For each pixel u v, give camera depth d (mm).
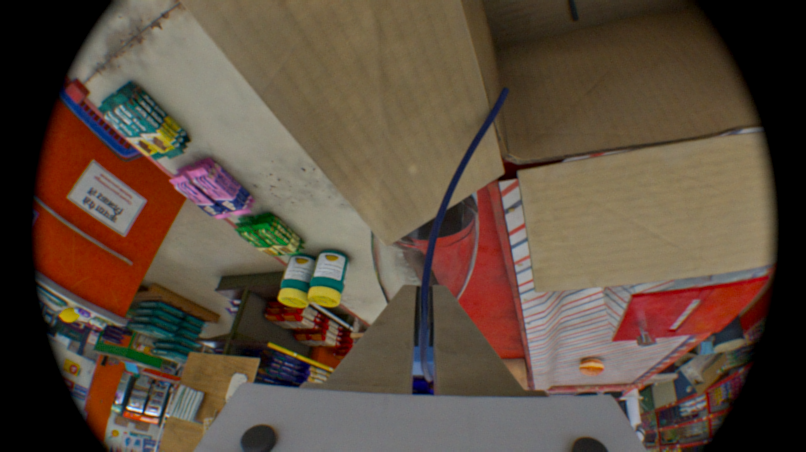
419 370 203
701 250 175
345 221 506
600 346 1017
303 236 558
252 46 105
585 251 199
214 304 3727
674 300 307
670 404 4498
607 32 237
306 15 105
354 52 120
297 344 3196
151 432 8154
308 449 52
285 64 113
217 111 345
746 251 165
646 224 182
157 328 3339
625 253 191
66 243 1076
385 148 154
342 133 140
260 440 52
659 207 177
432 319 132
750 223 160
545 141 201
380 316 130
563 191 193
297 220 517
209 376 2299
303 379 2703
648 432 5512
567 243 201
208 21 94
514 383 91
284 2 100
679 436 4111
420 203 187
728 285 275
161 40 274
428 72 136
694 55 191
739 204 160
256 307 2768
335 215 495
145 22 257
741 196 159
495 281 677
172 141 353
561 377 1495
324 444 54
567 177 190
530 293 639
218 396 2171
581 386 1655
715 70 177
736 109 158
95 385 4414
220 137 378
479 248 572
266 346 2334
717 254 172
